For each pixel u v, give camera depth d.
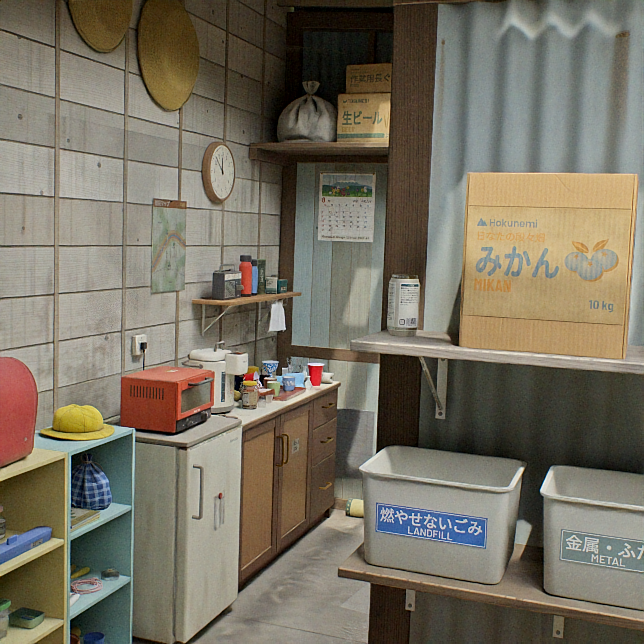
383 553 1.434
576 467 1.493
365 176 5.046
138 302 3.845
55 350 3.316
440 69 1.565
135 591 3.457
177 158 4.077
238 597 3.962
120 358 3.741
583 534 1.315
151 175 3.876
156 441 3.368
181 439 3.362
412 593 1.652
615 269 1.290
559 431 1.544
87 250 3.471
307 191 5.182
